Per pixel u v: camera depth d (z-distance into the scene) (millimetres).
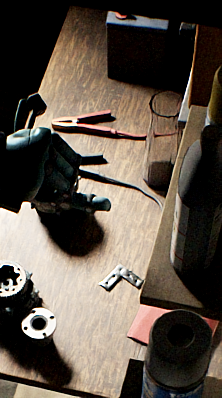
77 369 1411
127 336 1433
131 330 1436
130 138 1632
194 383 768
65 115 1668
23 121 2362
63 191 1021
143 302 1021
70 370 1411
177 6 432
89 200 1063
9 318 1434
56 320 1456
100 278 1491
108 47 1628
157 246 1041
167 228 1052
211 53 1126
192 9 432
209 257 985
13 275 1427
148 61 1639
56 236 1537
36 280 1496
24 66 2163
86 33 1767
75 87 1700
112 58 1653
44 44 2105
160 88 1687
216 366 1400
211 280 1014
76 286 1486
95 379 1401
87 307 1465
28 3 2042
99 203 1058
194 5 429
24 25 2026
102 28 1772
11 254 1524
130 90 1689
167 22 1562
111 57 1651
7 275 1428
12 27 2032
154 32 1568
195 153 872
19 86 2234
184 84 1688
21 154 976
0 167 991
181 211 901
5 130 2423
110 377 1401
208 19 435
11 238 1540
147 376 787
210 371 1396
